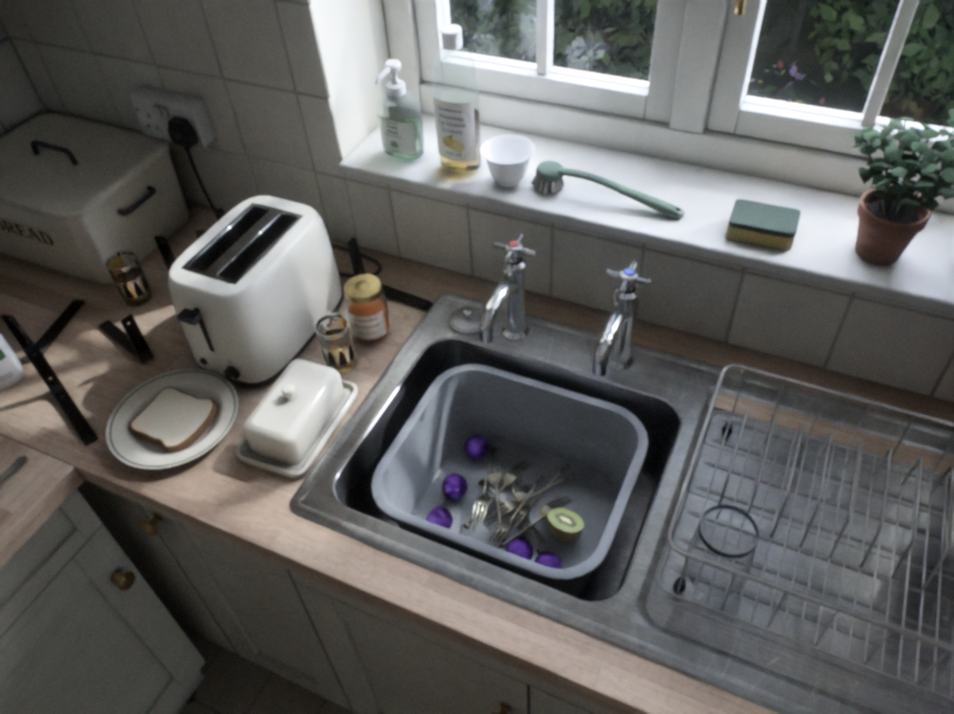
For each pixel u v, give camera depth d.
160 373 1.284
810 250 1.119
